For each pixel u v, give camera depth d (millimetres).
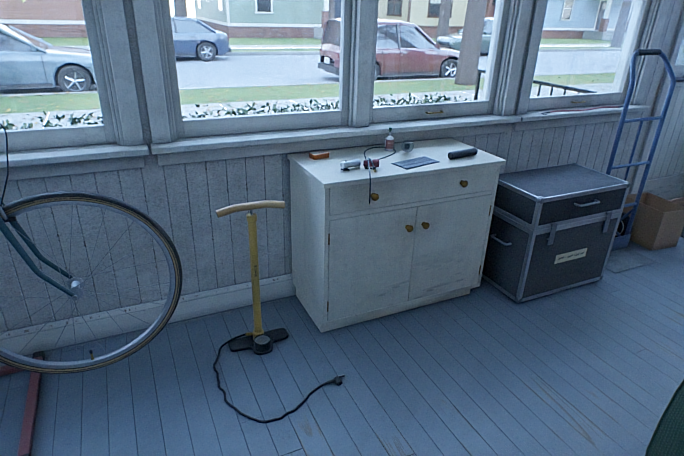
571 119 2798
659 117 2684
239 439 1630
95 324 2052
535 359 2050
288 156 2120
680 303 2483
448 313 2337
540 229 2260
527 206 2256
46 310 1958
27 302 1914
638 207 3072
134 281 2069
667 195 3787
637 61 2895
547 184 2360
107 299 2050
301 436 1649
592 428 1720
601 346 2143
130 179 1896
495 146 2650
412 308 2364
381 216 1992
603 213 2422
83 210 1867
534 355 2073
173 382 1861
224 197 2093
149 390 1819
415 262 2180
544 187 2319
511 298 2451
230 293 2277
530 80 2547
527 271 2345
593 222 2416
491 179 2177
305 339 2123
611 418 1765
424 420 1729
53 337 1997
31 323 1956
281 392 1831
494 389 1881
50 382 1841
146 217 1581
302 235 2155
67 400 1762
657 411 1803
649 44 2841
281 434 1654
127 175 1885
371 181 1883
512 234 2374
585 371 1991
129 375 1888
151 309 2136
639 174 3298
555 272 2449
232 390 1833
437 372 1958
